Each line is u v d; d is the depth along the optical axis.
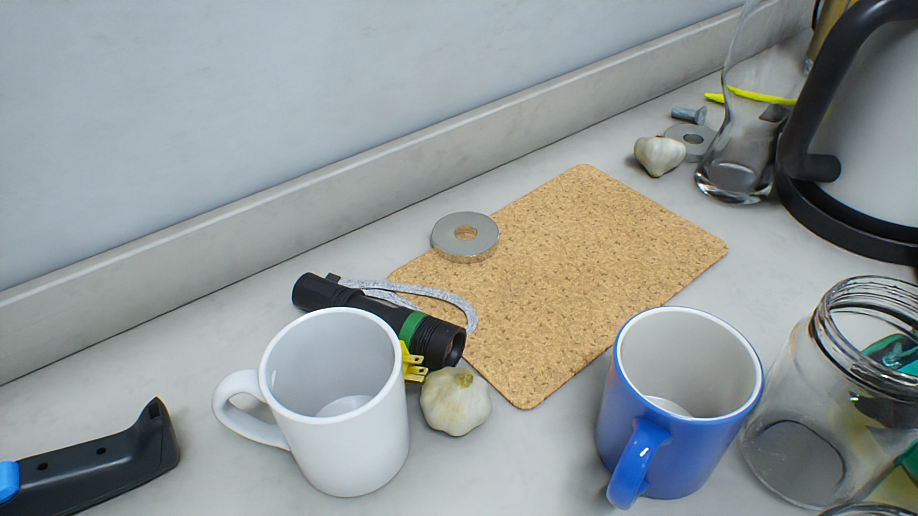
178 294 0.490
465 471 0.391
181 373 0.452
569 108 0.636
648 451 0.307
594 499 0.376
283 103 0.463
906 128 0.463
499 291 0.498
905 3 0.410
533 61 0.589
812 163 0.502
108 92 0.389
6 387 0.447
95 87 0.383
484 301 0.491
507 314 0.480
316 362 0.390
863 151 0.493
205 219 0.470
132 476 0.376
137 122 0.410
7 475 0.345
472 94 0.568
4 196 0.389
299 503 0.379
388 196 0.560
